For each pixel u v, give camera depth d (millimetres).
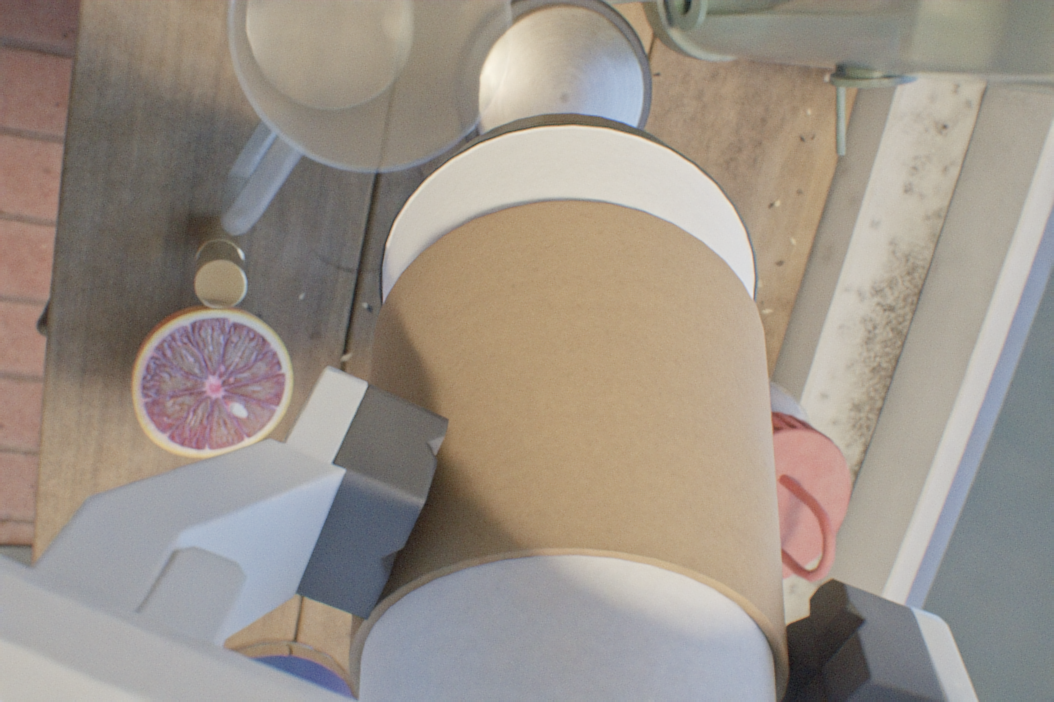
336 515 89
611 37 415
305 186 438
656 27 453
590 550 89
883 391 545
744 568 95
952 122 498
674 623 87
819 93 502
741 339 124
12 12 1055
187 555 68
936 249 520
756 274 159
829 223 526
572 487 94
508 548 90
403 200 454
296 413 473
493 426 102
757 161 504
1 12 1051
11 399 1200
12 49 1068
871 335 529
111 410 445
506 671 83
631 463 97
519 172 138
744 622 94
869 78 343
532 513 92
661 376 108
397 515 88
